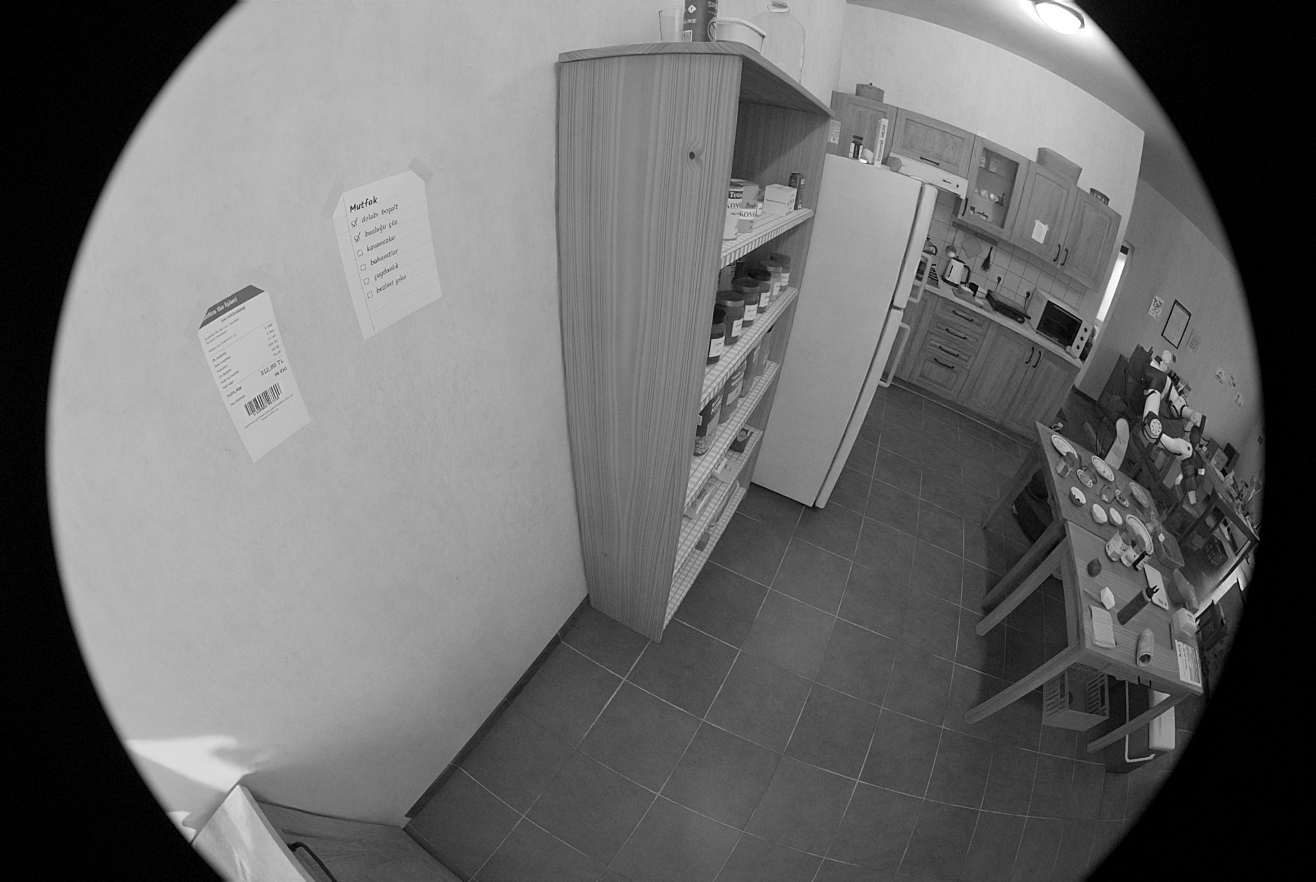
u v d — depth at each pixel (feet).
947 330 8.540
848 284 4.621
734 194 2.291
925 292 8.421
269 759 1.381
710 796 3.712
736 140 3.941
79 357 0.364
